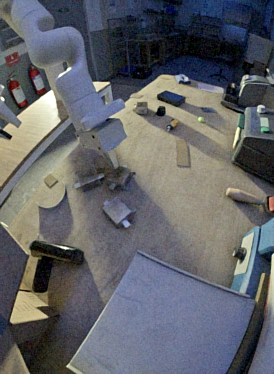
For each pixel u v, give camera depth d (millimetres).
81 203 388
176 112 594
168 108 613
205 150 469
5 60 1163
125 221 340
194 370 138
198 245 318
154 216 361
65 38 185
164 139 502
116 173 396
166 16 3498
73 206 385
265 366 76
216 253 305
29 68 1443
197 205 370
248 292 203
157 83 779
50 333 222
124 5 2079
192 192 390
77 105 257
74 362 150
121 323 190
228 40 3688
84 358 155
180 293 211
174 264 300
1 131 248
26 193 1500
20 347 143
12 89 1375
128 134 524
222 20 2967
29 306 203
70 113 270
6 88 1384
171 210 367
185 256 308
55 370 174
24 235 344
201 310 193
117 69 3095
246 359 136
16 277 147
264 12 2168
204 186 398
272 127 317
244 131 354
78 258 285
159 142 495
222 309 189
